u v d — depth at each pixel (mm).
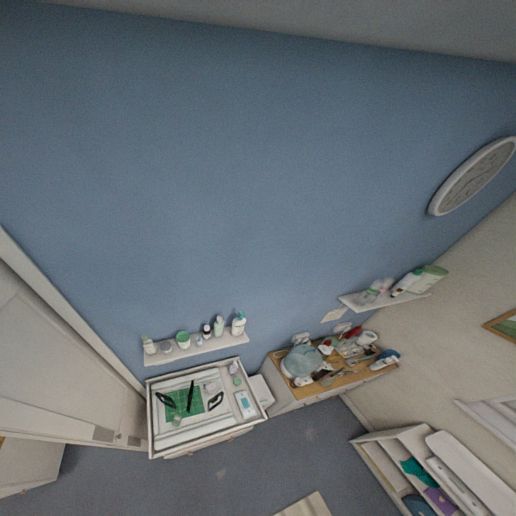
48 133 343
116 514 1433
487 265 957
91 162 388
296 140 459
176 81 338
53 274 548
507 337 936
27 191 395
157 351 926
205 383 1316
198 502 1478
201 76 341
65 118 335
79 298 637
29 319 556
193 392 1266
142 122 365
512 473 1023
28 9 255
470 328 1059
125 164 405
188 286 735
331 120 447
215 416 1154
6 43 269
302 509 1441
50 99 315
